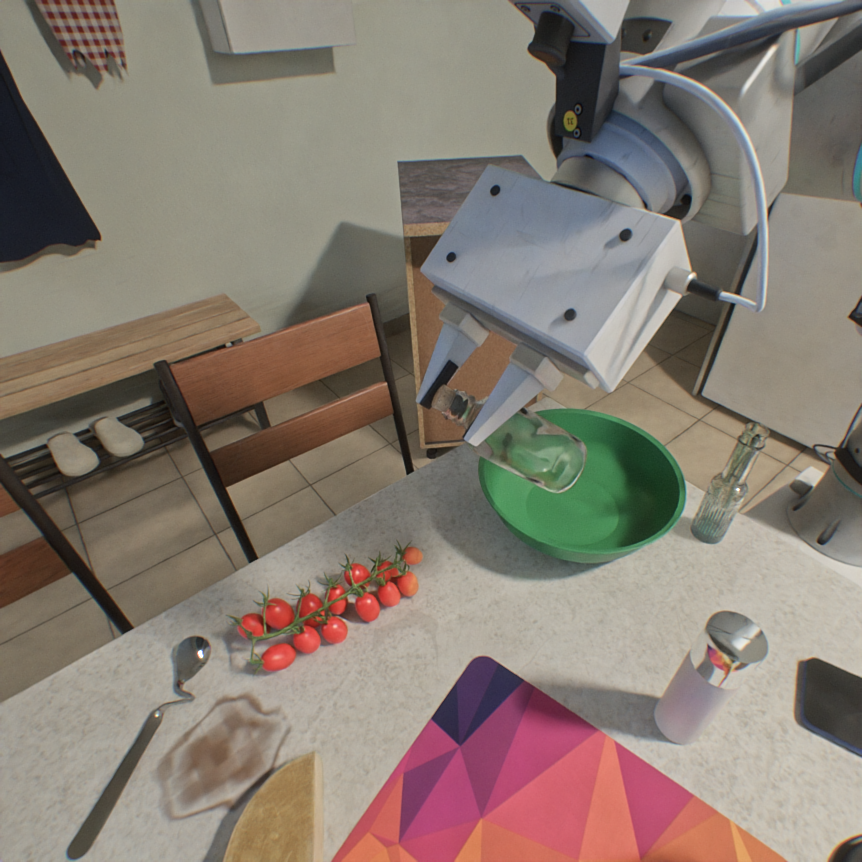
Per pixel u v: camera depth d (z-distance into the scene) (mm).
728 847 397
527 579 580
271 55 1610
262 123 1686
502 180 291
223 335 1617
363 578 558
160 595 1434
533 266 264
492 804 420
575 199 261
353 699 487
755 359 1761
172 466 1831
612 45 216
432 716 472
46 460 1788
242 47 1426
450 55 1968
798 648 511
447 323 305
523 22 2092
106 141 1471
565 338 243
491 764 441
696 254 2390
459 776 435
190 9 1446
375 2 1719
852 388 1569
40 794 439
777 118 233
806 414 1707
